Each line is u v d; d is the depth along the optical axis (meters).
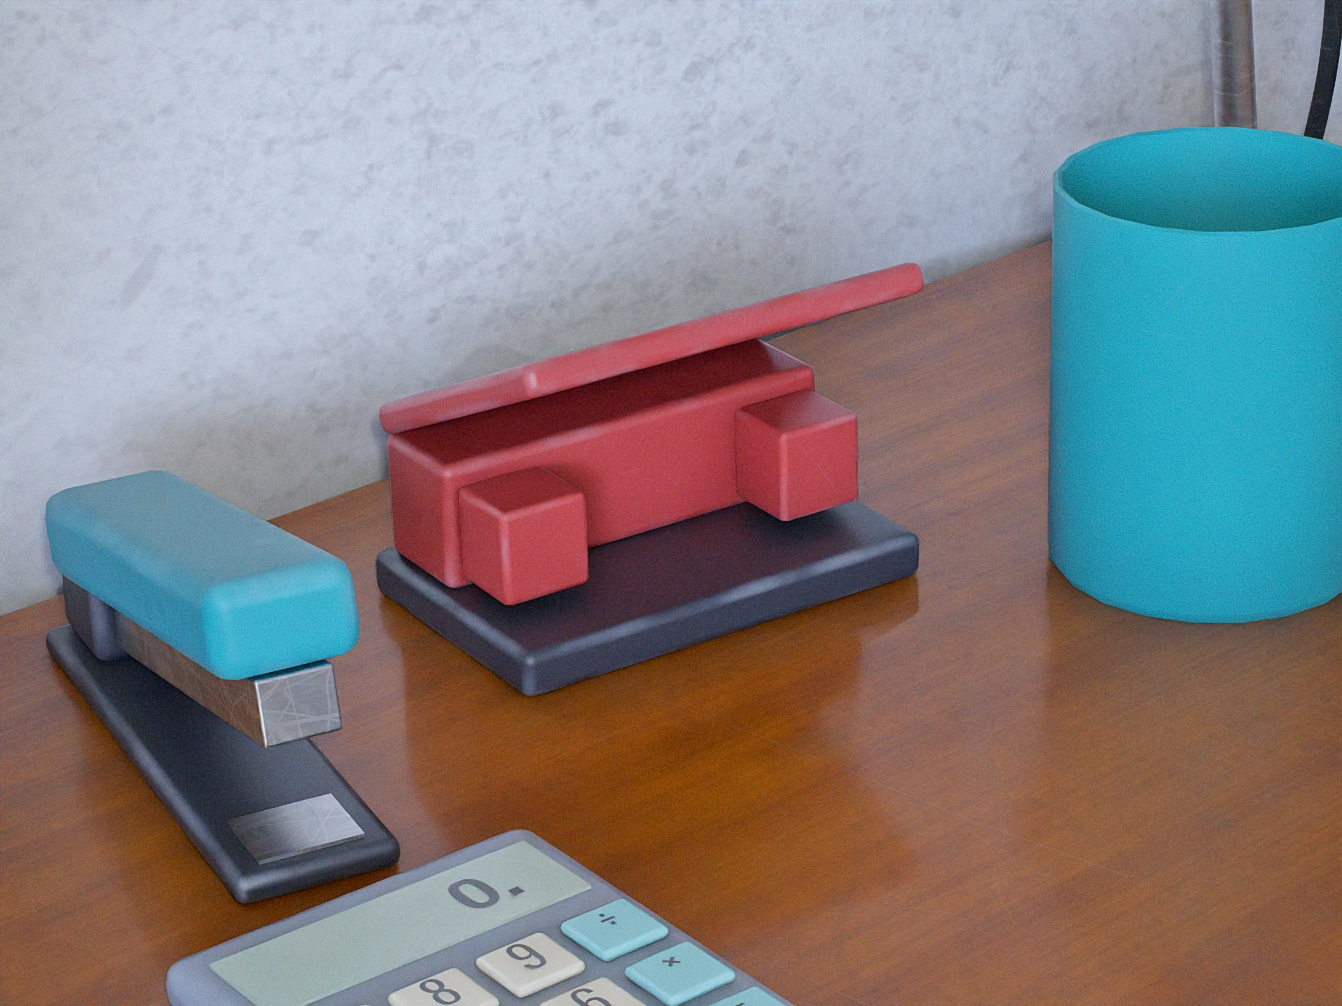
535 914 0.696
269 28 0.885
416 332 0.948
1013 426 0.948
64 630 0.834
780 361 0.876
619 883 0.729
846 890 0.724
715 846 0.742
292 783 0.760
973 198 1.084
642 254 0.996
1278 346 0.803
